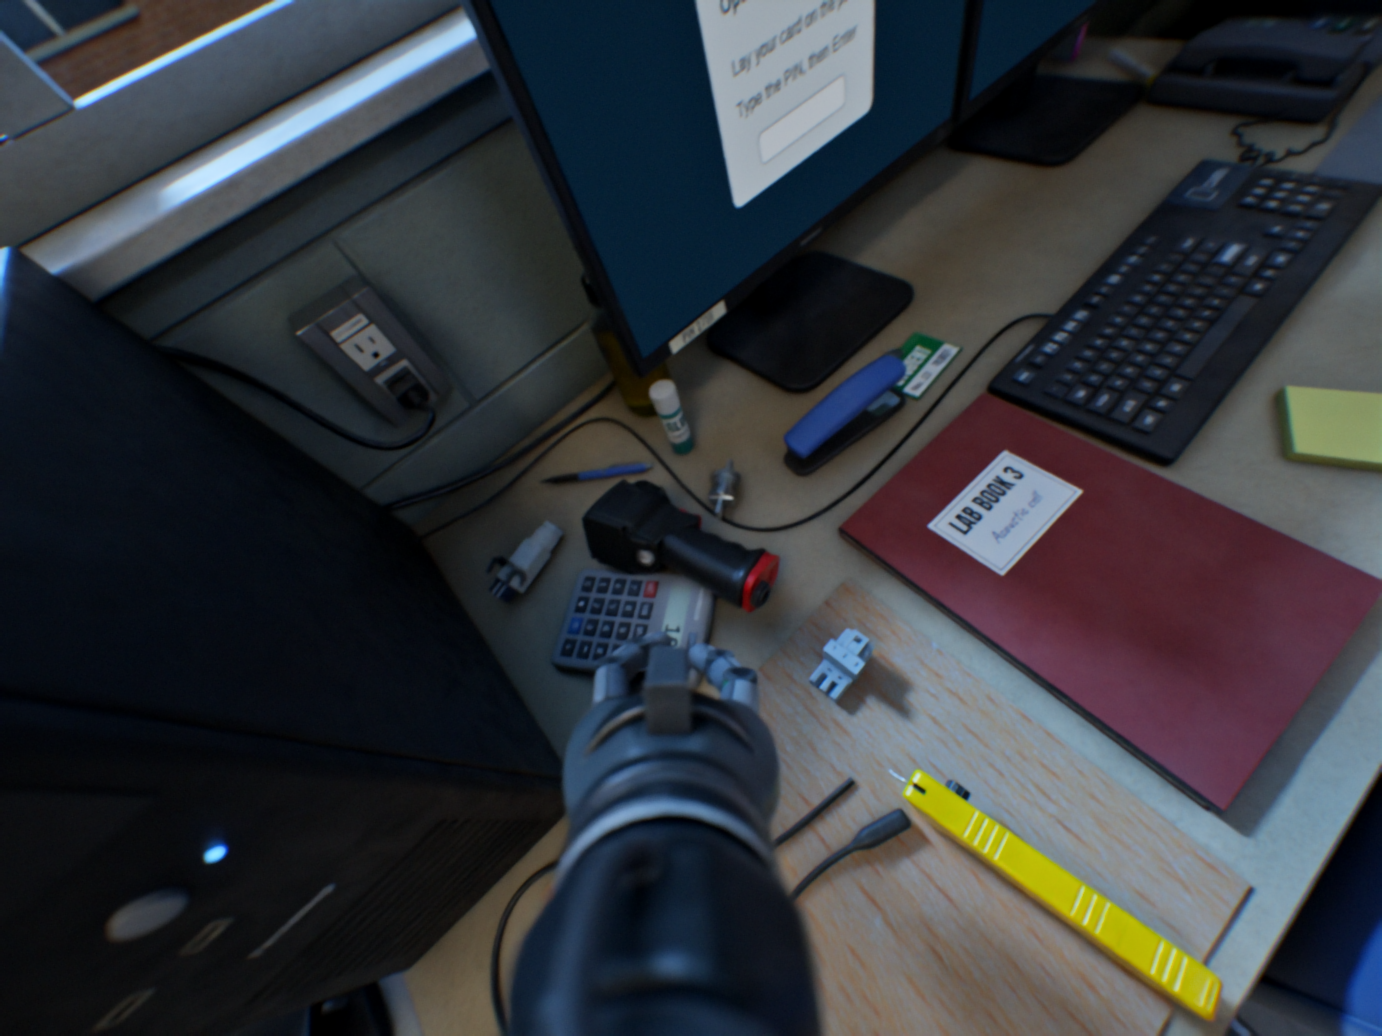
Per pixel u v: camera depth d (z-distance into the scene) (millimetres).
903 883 330
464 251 482
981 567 411
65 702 134
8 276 268
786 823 362
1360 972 290
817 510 491
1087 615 375
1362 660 337
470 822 294
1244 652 341
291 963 252
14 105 335
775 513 500
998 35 553
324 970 279
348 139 368
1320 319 472
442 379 495
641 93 353
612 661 238
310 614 264
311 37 402
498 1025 343
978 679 381
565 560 530
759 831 126
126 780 141
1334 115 605
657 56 347
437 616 429
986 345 542
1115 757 341
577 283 577
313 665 233
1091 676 354
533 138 329
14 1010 161
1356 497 388
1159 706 336
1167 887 301
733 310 657
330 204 400
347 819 217
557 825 399
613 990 78
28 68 331
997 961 302
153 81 365
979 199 678
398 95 372
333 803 205
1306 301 485
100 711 141
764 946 89
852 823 353
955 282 608
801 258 680
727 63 380
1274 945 282
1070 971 293
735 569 412
